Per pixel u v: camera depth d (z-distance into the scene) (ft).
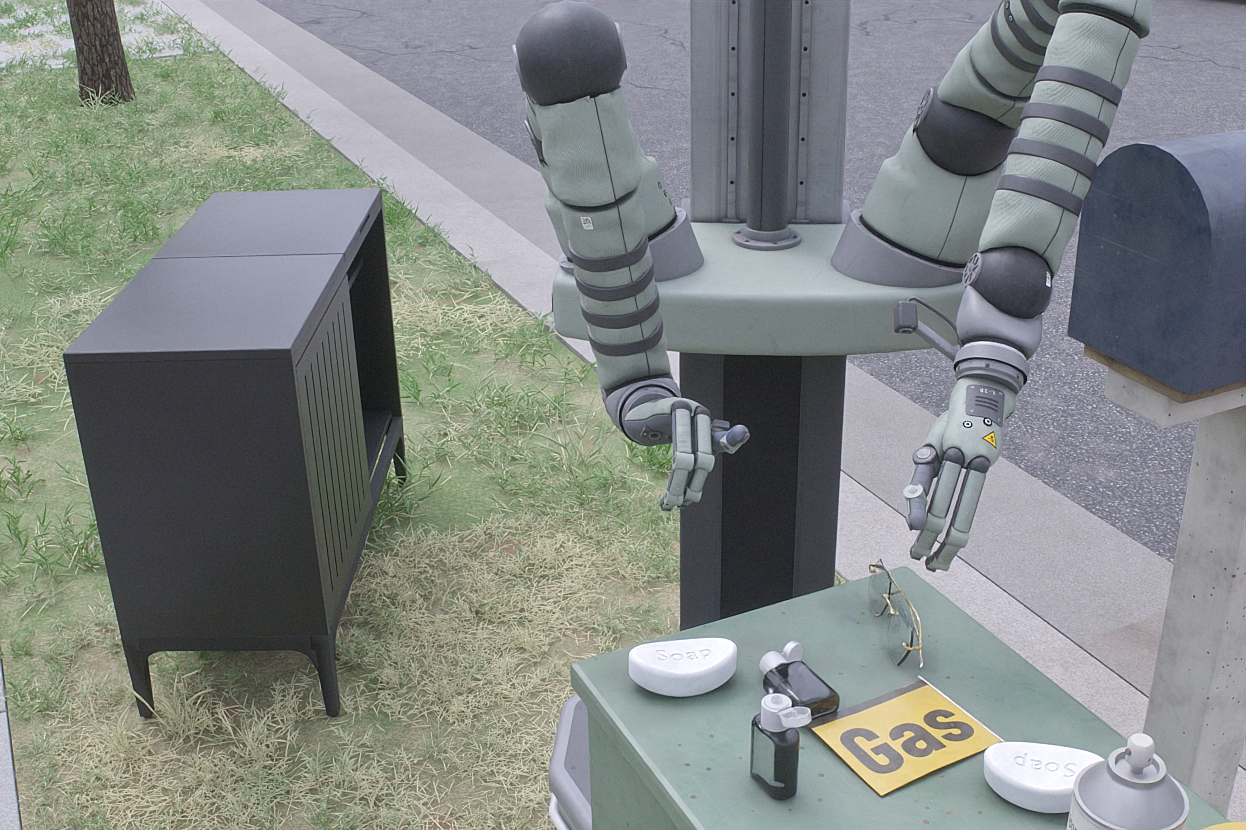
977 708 3.769
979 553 10.246
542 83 4.108
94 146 21.022
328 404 8.447
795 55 5.909
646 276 4.486
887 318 5.389
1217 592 5.042
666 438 4.440
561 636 9.306
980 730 3.669
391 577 10.086
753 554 6.942
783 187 5.813
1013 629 9.291
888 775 3.512
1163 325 4.285
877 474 11.426
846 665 3.967
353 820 7.728
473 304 14.875
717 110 6.037
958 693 3.833
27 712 8.605
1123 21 3.958
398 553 10.395
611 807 4.019
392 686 8.862
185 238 9.357
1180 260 4.166
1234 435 4.825
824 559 6.924
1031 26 4.597
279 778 7.938
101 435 7.734
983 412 3.848
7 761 8.127
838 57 5.898
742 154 6.111
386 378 10.985
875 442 11.981
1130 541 10.349
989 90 5.000
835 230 6.082
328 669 8.418
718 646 3.901
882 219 5.427
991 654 3.998
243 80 26.558
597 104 4.140
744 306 5.374
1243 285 4.171
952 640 4.068
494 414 12.172
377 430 10.758
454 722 8.531
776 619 4.190
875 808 3.413
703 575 7.019
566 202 4.275
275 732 8.216
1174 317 4.236
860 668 3.952
